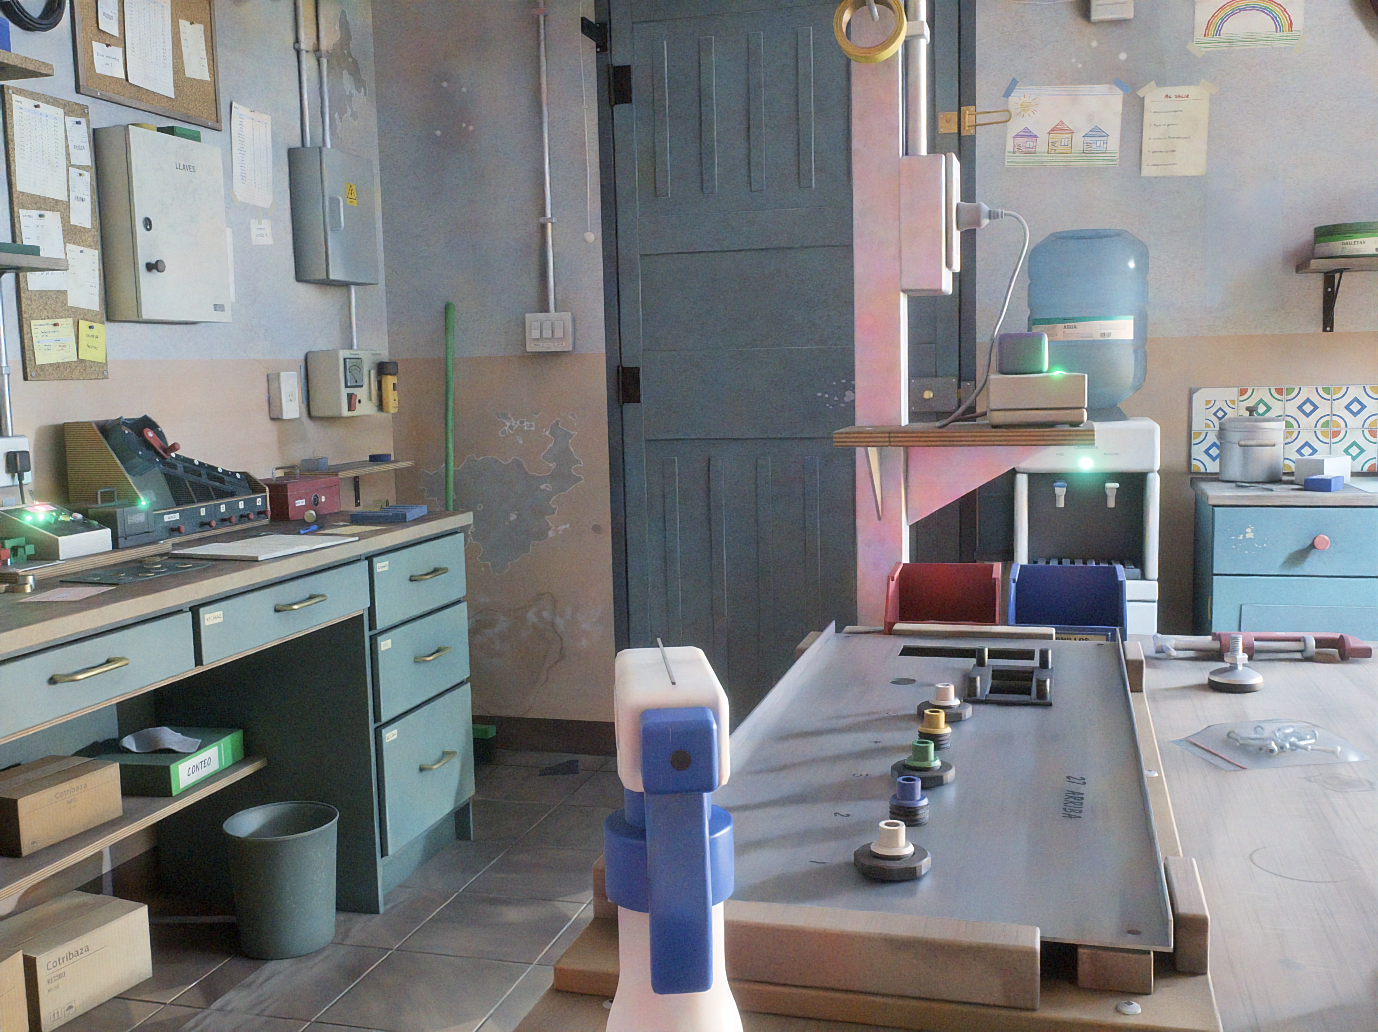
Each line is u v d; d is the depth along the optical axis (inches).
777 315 139.21
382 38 146.82
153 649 79.21
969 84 130.79
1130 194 128.03
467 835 123.45
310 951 99.98
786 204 137.62
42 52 99.85
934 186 52.15
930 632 46.39
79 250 103.01
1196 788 33.49
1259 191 124.97
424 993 93.28
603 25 139.79
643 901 12.83
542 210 144.14
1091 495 121.02
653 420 143.71
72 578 84.02
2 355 95.30
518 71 143.06
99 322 105.30
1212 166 125.81
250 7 125.15
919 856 24.88
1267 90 123.81
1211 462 128.51
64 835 89.67
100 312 105.40
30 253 89.03
